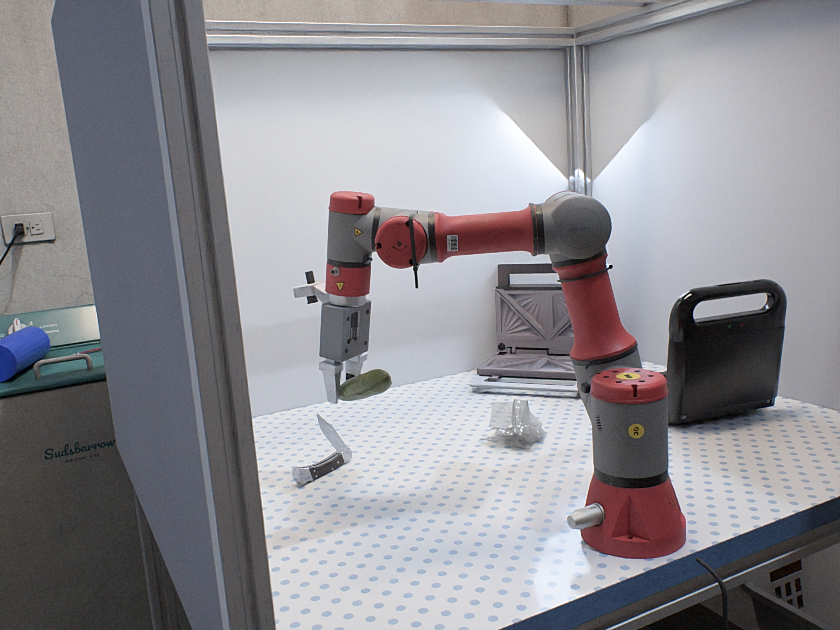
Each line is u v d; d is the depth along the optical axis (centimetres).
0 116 188.8
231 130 146.9
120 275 95.4
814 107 131.0
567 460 122.1
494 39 166.1
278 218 153.3
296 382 159.6
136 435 107.6
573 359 104.4
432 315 172.5
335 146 156.8
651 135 164.5
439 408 153.0
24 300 196.4
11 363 158.3
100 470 163.0
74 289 201.2
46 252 197.2
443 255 93.5
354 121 158.0
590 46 177.1
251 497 65.2
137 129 66.2
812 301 136.7
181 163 59.1
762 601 166.5
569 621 83.9
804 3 130.0
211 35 139.2
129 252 84.0
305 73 152.0
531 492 111.4
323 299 109.8
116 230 91.9
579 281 100.8
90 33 85.0
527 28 169.5
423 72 163.8
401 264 91.6
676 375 128.3
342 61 155.2
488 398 157.1
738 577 97.7
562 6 256.7
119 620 169.0
